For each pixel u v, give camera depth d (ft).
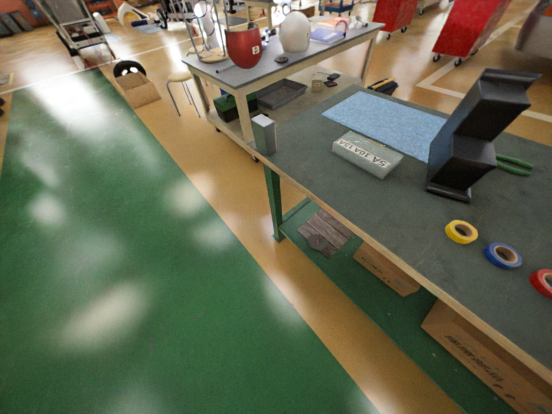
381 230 1.621
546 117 6.428
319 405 2.833
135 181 6.118
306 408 2.825
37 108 10.217
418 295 3.046
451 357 2.578
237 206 5.194
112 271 4.349
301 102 6.802
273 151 2.326
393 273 2.873
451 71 9.026
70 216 5.443
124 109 9.318
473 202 1.713
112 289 4.103
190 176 6.062
